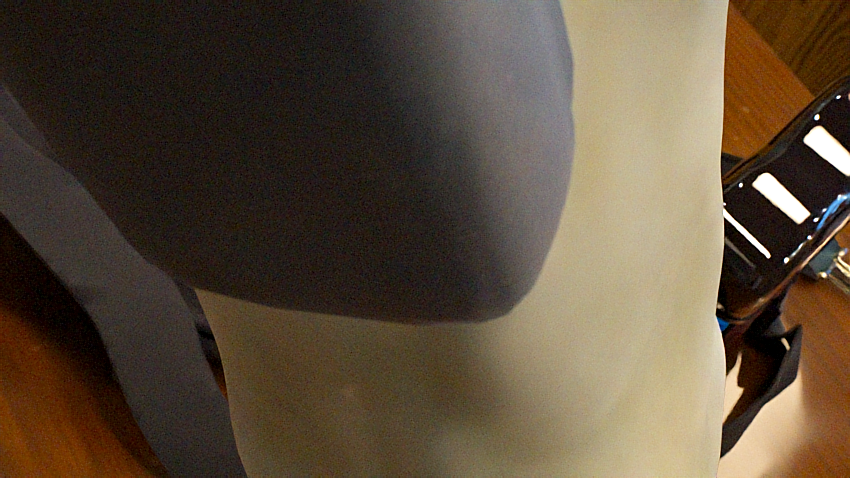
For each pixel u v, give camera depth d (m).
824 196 0.319
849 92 0.345
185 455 0.293
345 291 0.059
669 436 0.128
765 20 1.837
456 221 0.052
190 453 0.294
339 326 0.092
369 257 0.055
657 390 0.122
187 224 0.056
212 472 0.295
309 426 0.114
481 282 0.056
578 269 0.090
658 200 0.094
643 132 0.087
